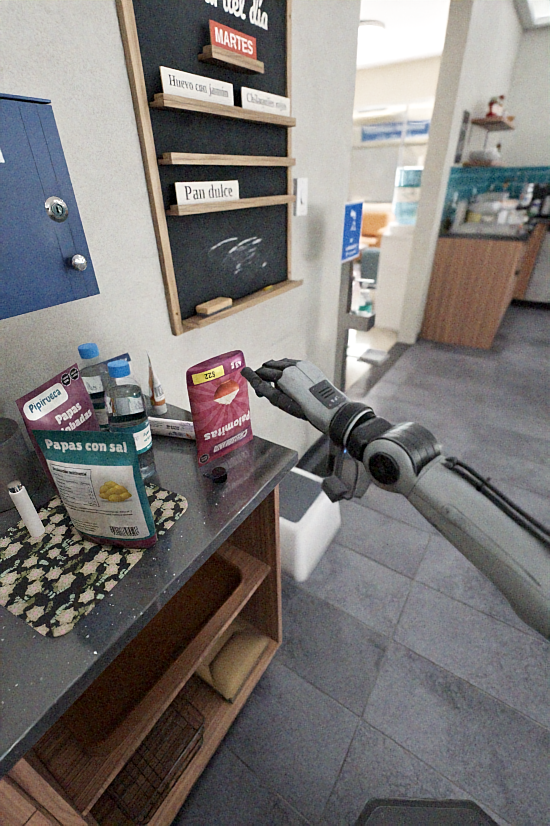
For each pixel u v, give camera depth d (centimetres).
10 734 38.1
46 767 65.9
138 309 92.6
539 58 383.3
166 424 79.6
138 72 75.2
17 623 47.7
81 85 69.3
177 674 76.0
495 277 309.4
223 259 110.8
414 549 159.3
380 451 41.4
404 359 323.6
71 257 60.1
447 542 161.9
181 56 82.7
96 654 44.3
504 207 300.9
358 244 151.4
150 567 54.2
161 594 50.9
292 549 142.2
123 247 84.9
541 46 379.0
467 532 36.8
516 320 401.5
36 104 52.4
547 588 33.1
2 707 40.0
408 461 39.6
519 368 303.4
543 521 170.3
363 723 109.1
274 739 106.5
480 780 98.2
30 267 57.3
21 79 61.9
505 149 427.8
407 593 142.6
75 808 59.8
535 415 244.4
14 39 59.8
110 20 70.4
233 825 92.5
